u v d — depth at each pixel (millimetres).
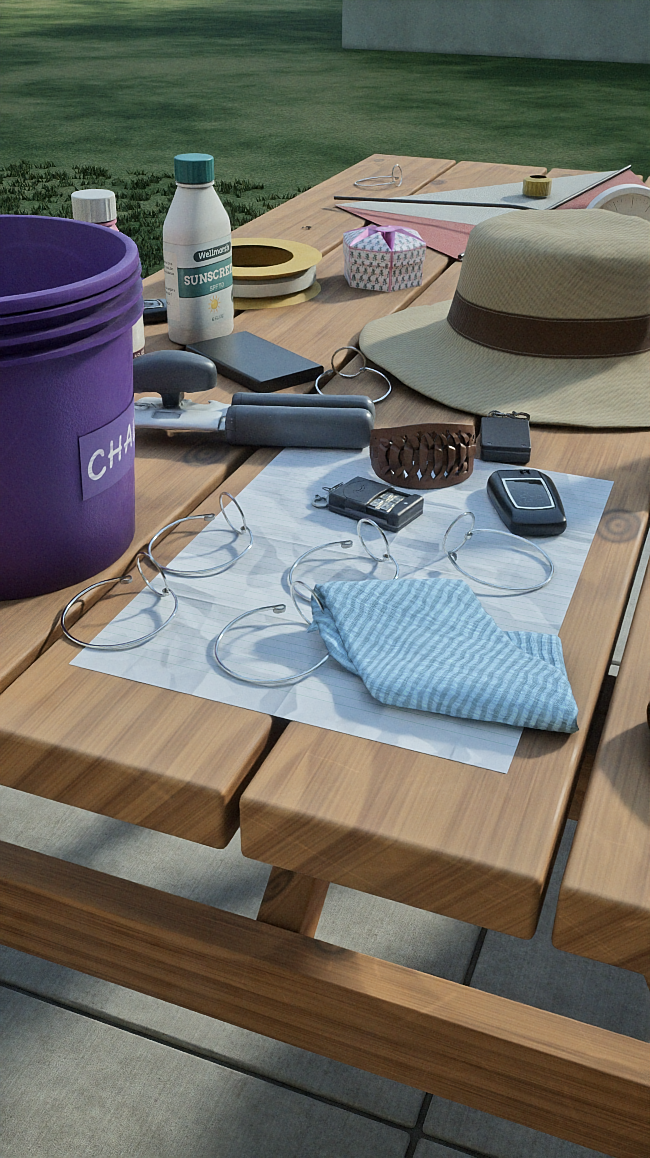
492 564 693
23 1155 1137
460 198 1553
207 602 653
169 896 909
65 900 907
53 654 607
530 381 925
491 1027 805
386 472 787
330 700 573
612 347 933
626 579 680
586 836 491
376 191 1600
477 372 943
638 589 2092
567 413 886
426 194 1574
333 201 1543
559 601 657
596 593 665
